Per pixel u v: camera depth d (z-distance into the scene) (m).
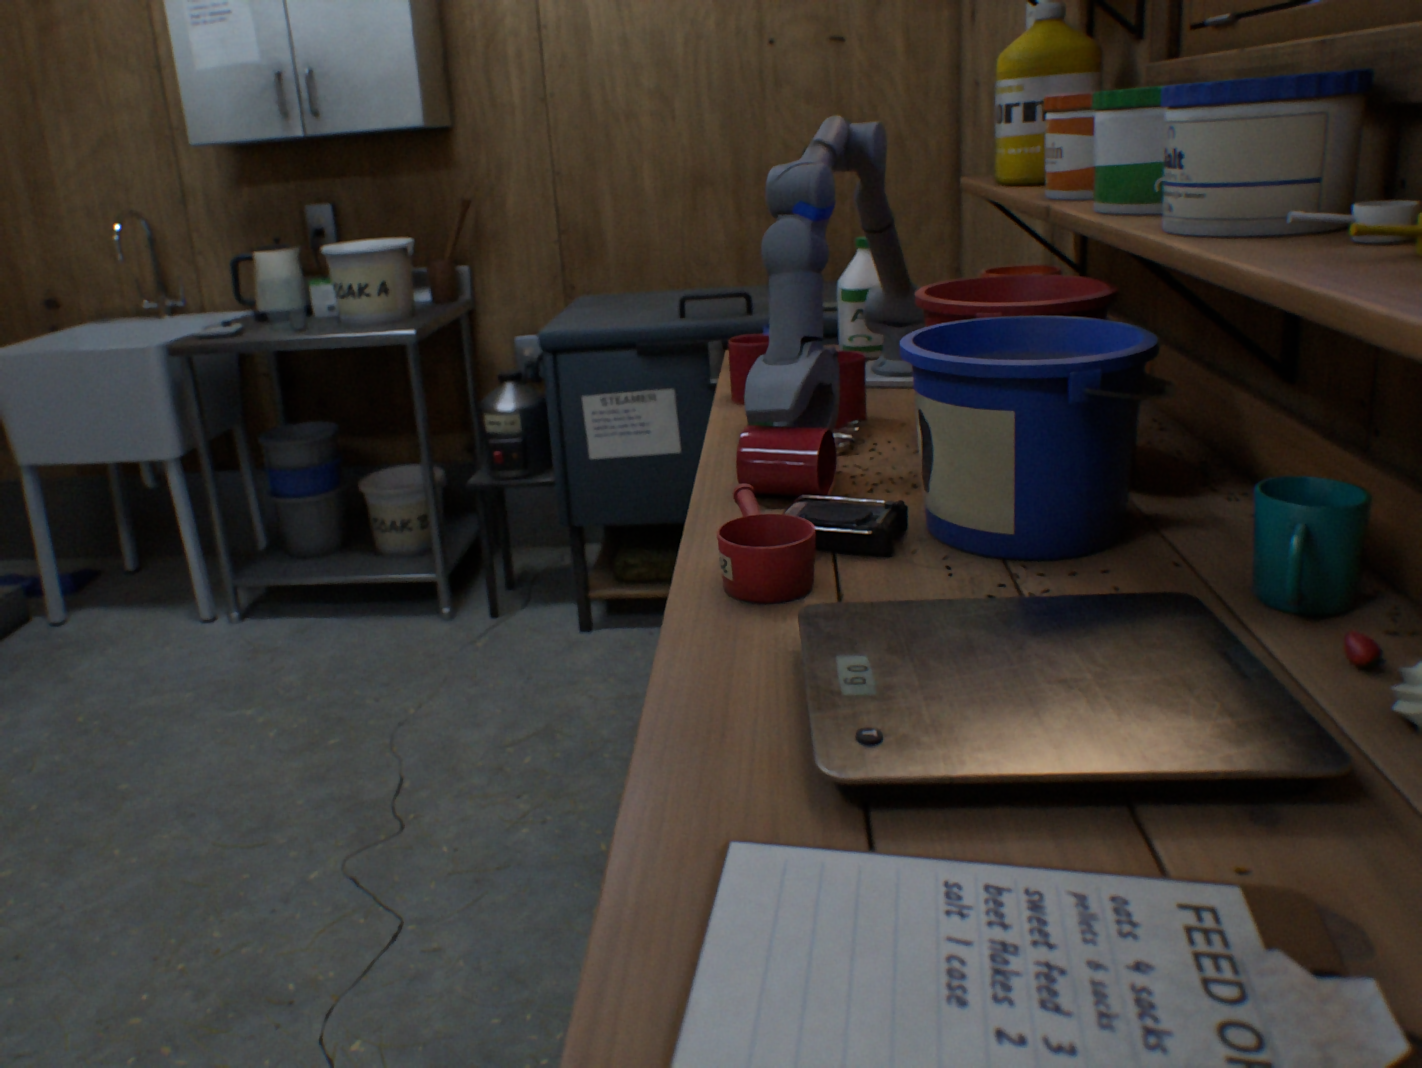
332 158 3.456
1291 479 0.944
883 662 0.820
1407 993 0.526
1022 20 2.338
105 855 2.225
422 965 1.855
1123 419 1.025
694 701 0.846
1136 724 0.713
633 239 3.406
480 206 3.439
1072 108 1.348
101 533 3.928
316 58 3.094
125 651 3.168
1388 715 0.754
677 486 2.869
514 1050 1.666
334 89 3.111
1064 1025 0.516
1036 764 0.679
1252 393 1.230
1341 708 0.767
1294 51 1.078
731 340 1.746
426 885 2.056
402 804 2.316
